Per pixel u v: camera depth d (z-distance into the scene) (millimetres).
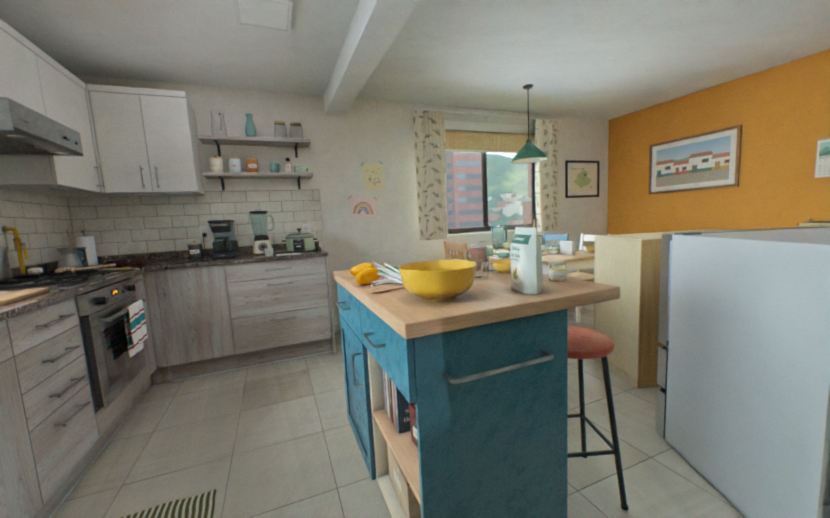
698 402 1436
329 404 2188
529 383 995
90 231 2785
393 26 1910
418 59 2706
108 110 2496
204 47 2363
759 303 1145
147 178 2619
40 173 1975
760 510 1176
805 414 1016
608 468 1522
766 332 1125
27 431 1244
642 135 4410
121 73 2679
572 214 4722
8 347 1196
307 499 1438
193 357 2623
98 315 1720
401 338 868
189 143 2700
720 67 3179
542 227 4340
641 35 2514
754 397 1179
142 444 1873
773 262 1092
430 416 879
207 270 2607
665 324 1619
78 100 2327
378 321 1060
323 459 1677
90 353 1669
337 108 3216
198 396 2385
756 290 1154
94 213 2783
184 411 2195
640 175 4481
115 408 1884
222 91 3042
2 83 1652
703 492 1368
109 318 1715
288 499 1443
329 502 1416
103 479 1619
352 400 1686
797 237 1169
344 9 2025
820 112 2988
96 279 1841
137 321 2011
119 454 1798
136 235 2900
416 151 3641
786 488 1083
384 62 2726
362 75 2524
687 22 2368
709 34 2552
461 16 2158
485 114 3878
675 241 1530
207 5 1925
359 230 3618
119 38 2202
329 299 2977
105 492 1537
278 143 3132
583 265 3015
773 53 2938
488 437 956
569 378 2362
